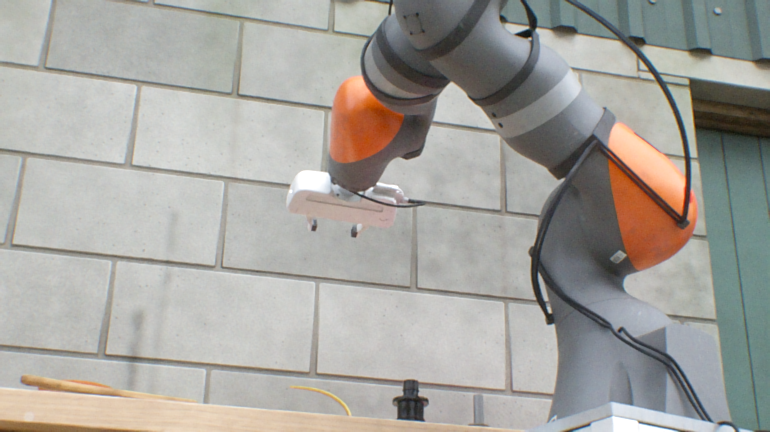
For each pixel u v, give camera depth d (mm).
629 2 2897
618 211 1477
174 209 2373
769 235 2908
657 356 1343
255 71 2568
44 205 2307
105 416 1533
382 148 1755
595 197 1485
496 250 2518
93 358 2200
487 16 1404
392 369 2335
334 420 1608
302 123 2539
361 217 1931
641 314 1435
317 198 1895
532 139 1476
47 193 2320
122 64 2494
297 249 2402
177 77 2514
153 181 2389
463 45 1397
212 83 2529
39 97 2411
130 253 2307
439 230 2505
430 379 2346
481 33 1399
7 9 2485
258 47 2599
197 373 2232
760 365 2732
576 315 1466
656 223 1476
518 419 2355
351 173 1808
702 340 1390
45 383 1609
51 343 2190
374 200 1861
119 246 2308
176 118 2468
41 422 1510
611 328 1413
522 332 2445
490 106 1475
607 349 1411
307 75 2598
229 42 2587
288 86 2572
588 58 2820
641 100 2804
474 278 2474
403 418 1737
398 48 1551
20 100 2397
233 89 2539
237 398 2231
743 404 2674
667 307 2561
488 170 2605
